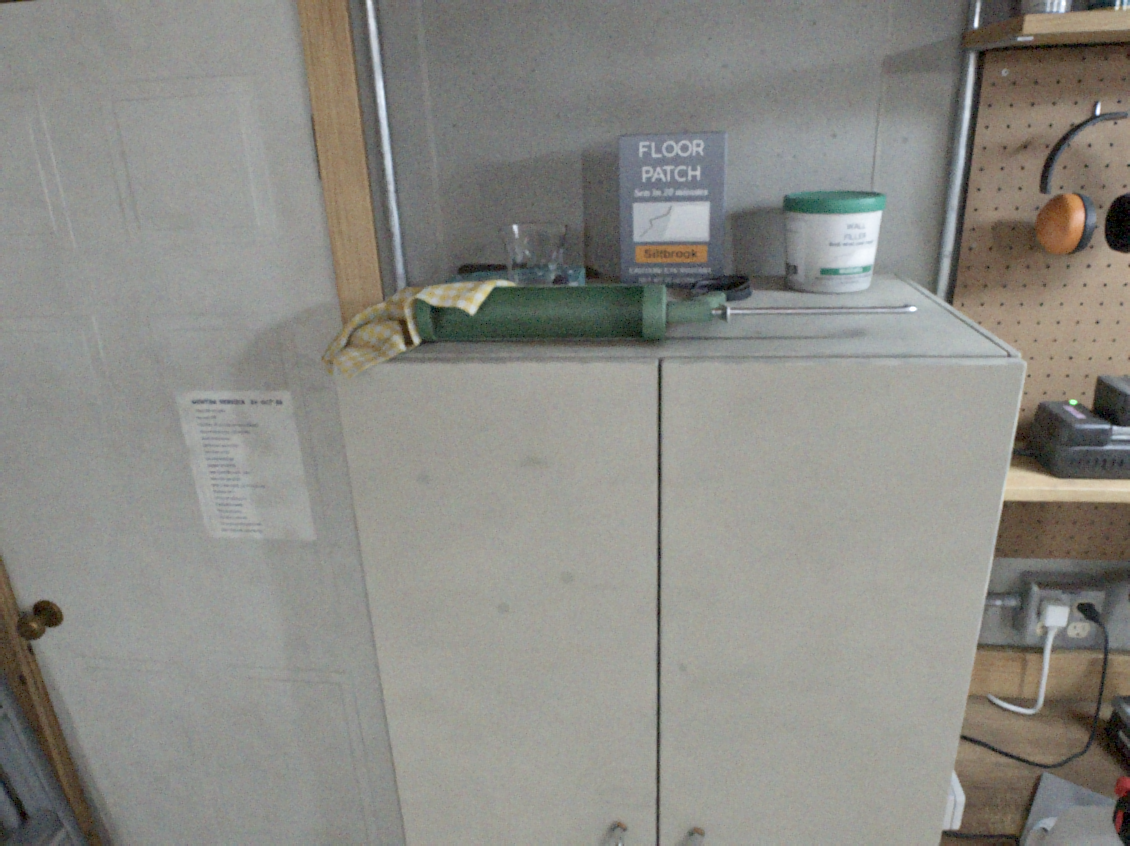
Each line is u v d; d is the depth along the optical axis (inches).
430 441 31.02
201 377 50.53
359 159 43.31
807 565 30.79
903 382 27.70
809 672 32.56
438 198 44.09
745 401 28.72
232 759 63.00
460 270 43.73
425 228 44.83
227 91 43.89
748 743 34.30
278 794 63.44
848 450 28.87
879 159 40.35
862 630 31.52
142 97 44.64
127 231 47.82
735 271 43.41
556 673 34.30
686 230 39.30
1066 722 47.54
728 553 31.06
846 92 39.48
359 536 33.08
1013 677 49.19
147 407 52.14
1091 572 47.00
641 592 32.24
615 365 28.88
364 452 31.59
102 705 62.49
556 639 33.64
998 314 41.40
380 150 42.77
